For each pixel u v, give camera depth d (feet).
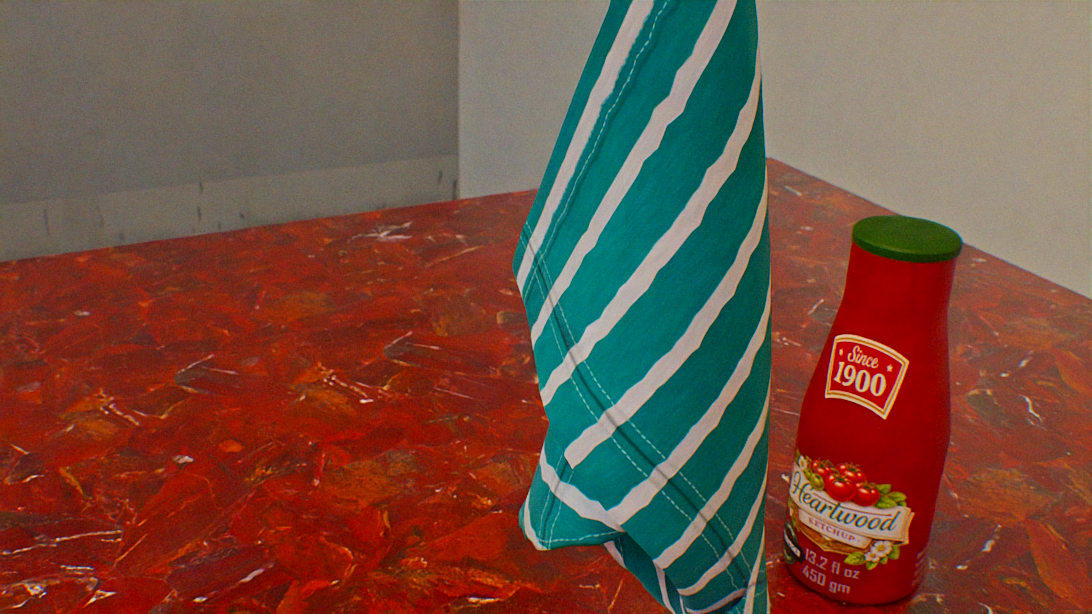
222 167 10.110
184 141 9.877
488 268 3.511
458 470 2.475
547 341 1.537
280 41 9.902
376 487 2.407
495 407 2.730
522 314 3.213
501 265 3.535
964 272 3.591
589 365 1.459
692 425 1.448
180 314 3.149
